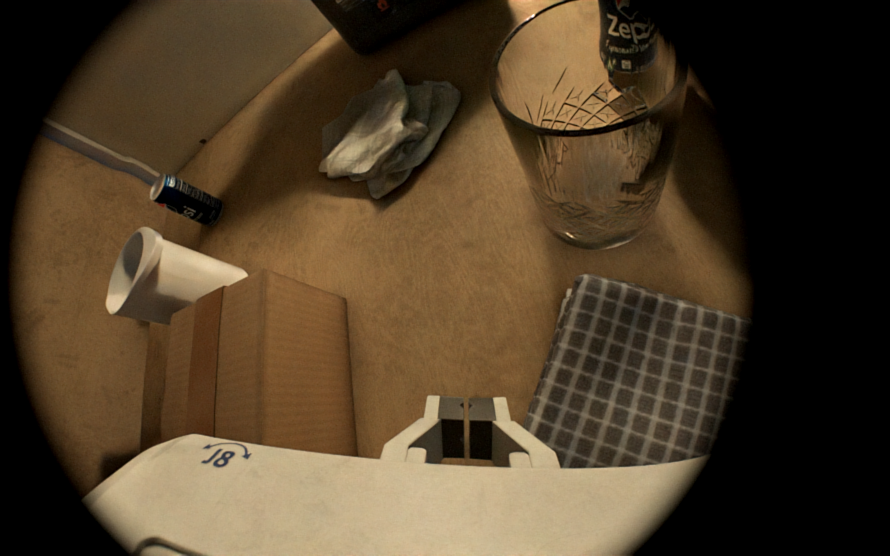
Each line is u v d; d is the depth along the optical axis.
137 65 0.578
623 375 0.167
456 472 0.080
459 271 0.311
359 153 0.407
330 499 0.075
